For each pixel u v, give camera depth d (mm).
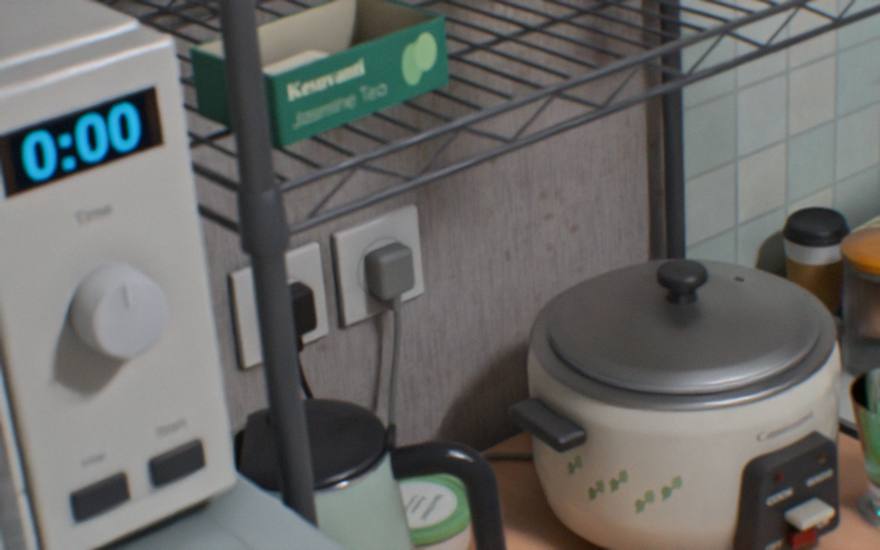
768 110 1824
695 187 1790
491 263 1652
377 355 1601
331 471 1259
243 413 1528
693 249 1816
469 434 1701
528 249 1675
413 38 1047
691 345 1448
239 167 955
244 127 941
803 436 1452
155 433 915
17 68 830
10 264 834
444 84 1073
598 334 1481
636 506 1457
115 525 916
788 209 1891
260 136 944
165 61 853
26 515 881
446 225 1605
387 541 1295
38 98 817
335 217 993
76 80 827
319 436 1293
